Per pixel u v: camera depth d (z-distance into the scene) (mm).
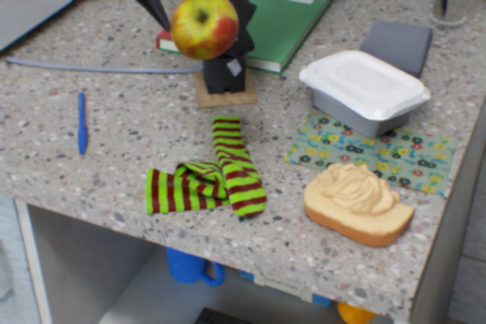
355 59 1091
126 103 1088
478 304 1765
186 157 985
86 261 1197
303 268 835
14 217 1036
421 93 1005
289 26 1233
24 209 1017
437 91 1116
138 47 1220
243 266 873
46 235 1072
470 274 1726
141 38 1244
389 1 1357
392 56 1152
